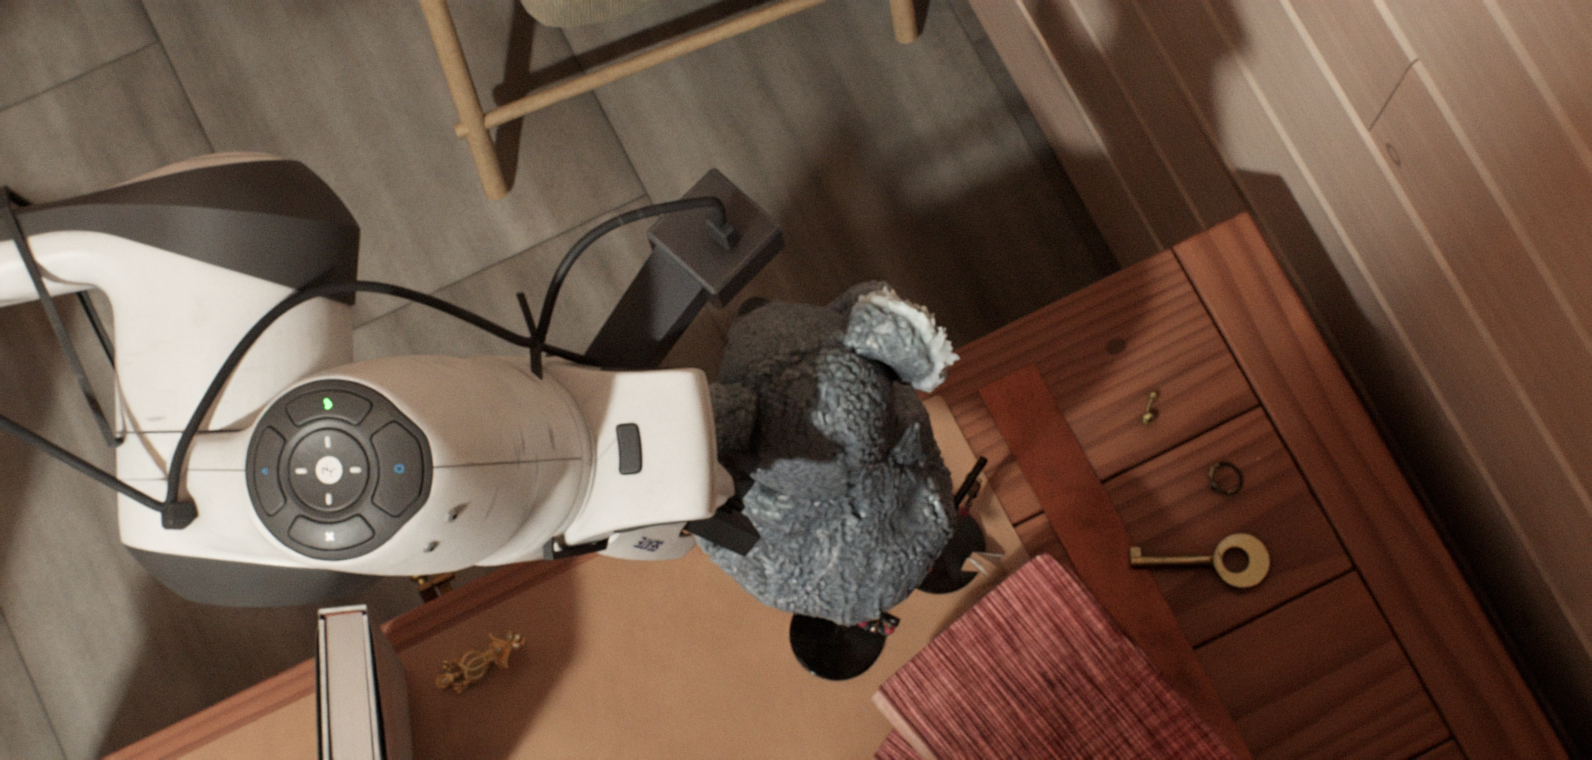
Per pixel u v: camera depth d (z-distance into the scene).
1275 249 1.909
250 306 1.096
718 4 2.348
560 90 2.231
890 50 2.339
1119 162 2.153
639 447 1.149
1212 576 1.704
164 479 1.101
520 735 1.668
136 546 1.111
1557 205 1.466
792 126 2.318
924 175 2.307
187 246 1.093
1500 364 1.634
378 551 1.038
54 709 2.169
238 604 1.111
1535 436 1.633
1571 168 1.431
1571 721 1.787
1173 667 1.686
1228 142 1.900
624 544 1.220
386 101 2.318
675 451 1.149
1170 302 1.754
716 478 1.159
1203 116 1.931
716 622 1.689
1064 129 2.252
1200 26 1.849
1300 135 1.768
